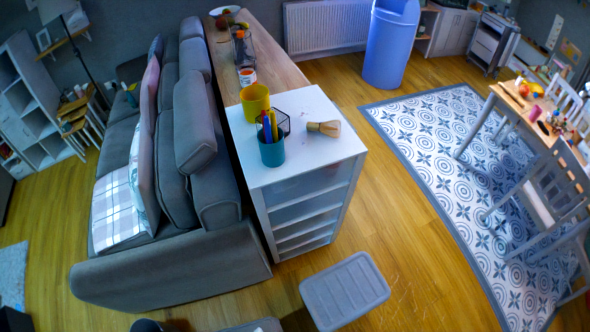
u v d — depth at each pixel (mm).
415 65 2709
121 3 1536
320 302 1012
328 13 2260
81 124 1687
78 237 1454
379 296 1008
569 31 1899
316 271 1334
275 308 1211
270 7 2137
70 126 1638
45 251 1345
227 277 957
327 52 2776
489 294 1094
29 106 1474
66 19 1304
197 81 934
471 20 2461
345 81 2466
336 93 2336
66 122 1582
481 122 1405
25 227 1464
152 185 877
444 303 1128
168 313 1176
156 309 1118
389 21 1796
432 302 1145
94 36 1623
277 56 1281
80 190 1735
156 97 1285
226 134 2045
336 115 839
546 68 2108
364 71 2418
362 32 2560
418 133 1969
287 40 2367
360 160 767
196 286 940
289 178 697
